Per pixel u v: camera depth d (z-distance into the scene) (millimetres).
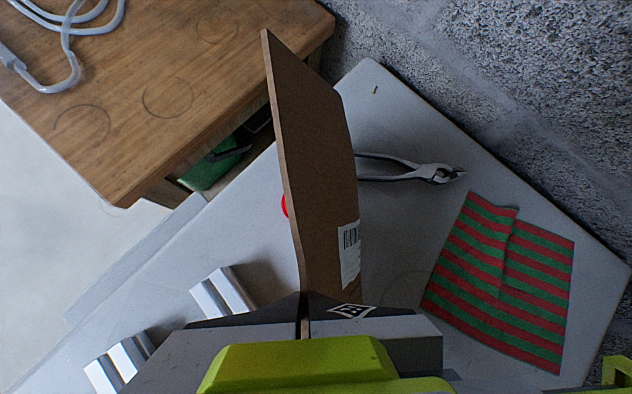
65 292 1016
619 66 252
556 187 396
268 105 751
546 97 315
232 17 384
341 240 193
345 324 73
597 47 253
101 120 325
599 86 273
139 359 248
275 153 350
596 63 262
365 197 349
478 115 398
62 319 993
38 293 1005
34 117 317
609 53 250
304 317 124
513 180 380
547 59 287
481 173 377
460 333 319
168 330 286
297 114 142
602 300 350
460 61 353
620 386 67
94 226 1085
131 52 352
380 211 346
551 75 295
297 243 124
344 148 208
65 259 1044
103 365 238
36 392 260
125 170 313
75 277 1032
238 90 356
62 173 1123
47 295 1007
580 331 336
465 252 344
